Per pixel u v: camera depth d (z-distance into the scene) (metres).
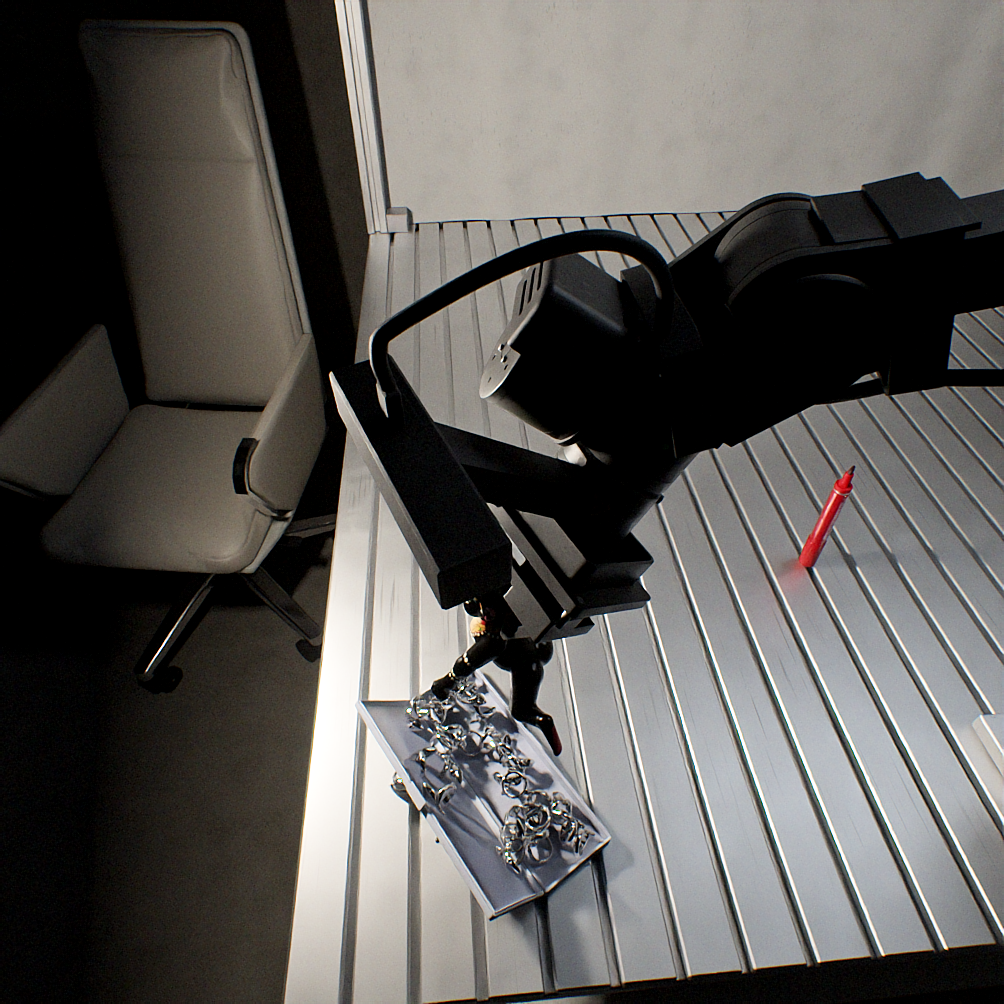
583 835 0.555
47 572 1.907
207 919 1.311
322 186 2.123
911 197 0.255
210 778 1.502
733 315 0.259
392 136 1.276
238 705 1.624
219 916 1.315
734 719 0.637
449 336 1.099
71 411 1.478
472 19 1.162
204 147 1.393
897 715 0.638
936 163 1.403
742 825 0.569
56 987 1.236
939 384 0.271
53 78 1.861
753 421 0.287
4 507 2.085
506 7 1.151
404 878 0.541
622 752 0.613
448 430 0.296
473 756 0.610
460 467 0.271
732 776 0.598
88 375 1.526
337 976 0.496
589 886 0.537
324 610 1.816
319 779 0.597
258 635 1.761
